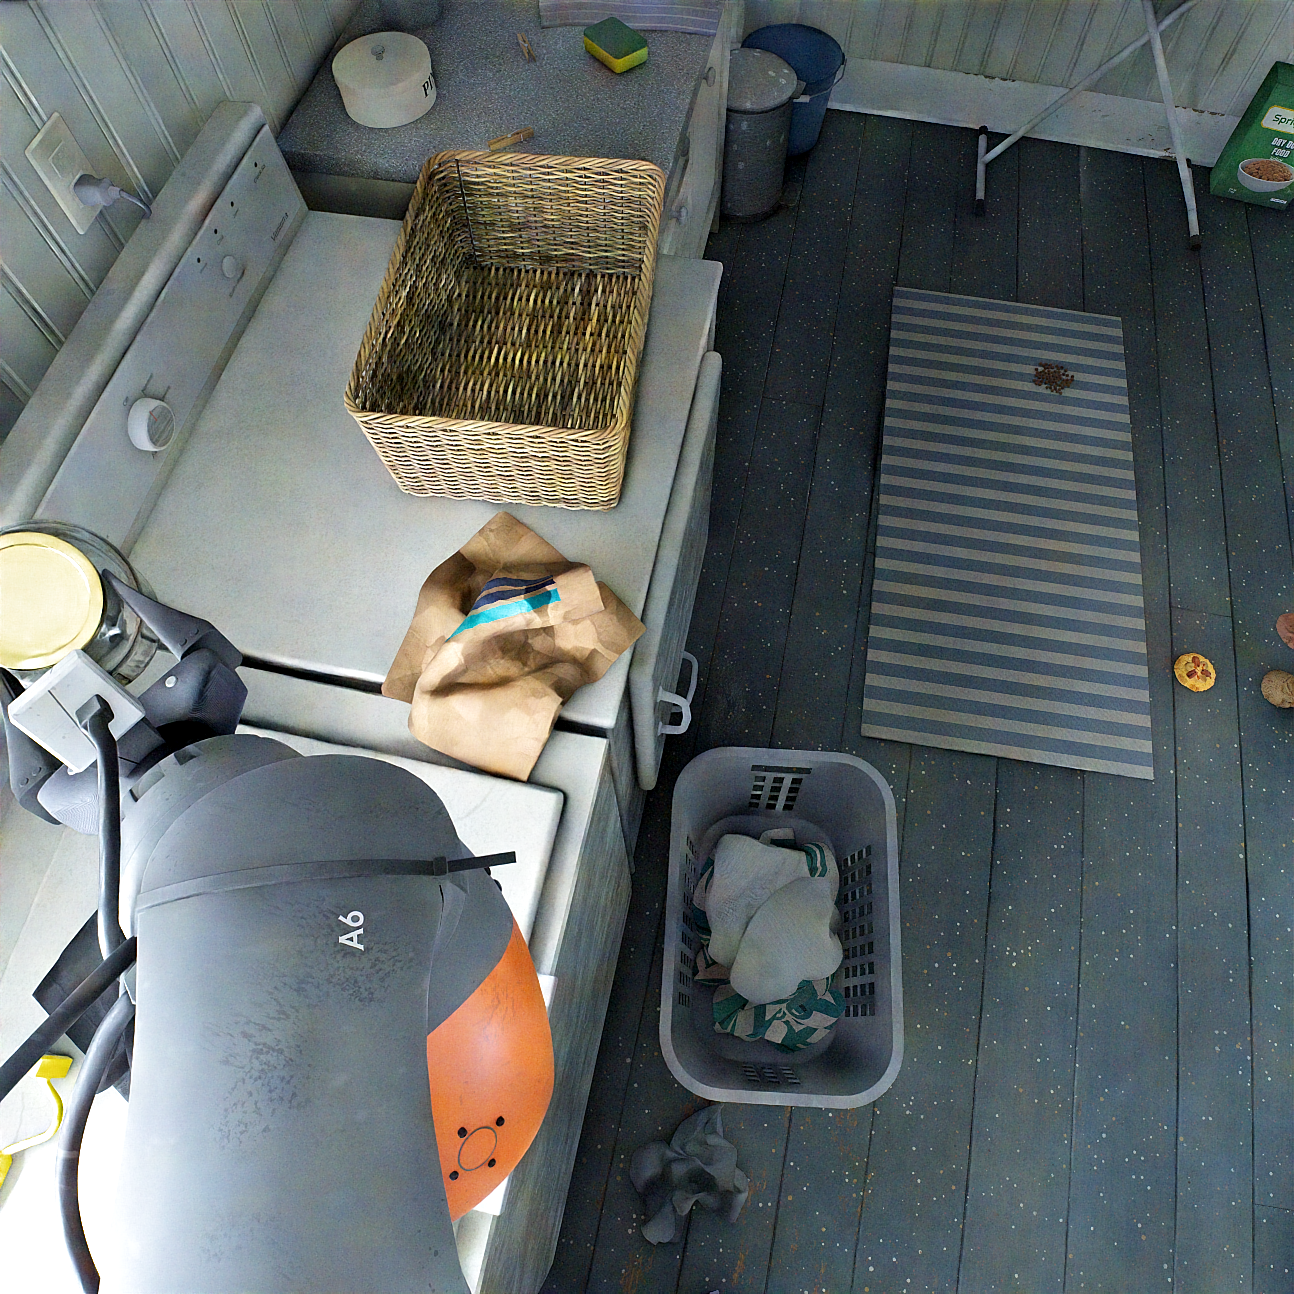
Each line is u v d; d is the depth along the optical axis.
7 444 0.898
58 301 1.001
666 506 1.060
